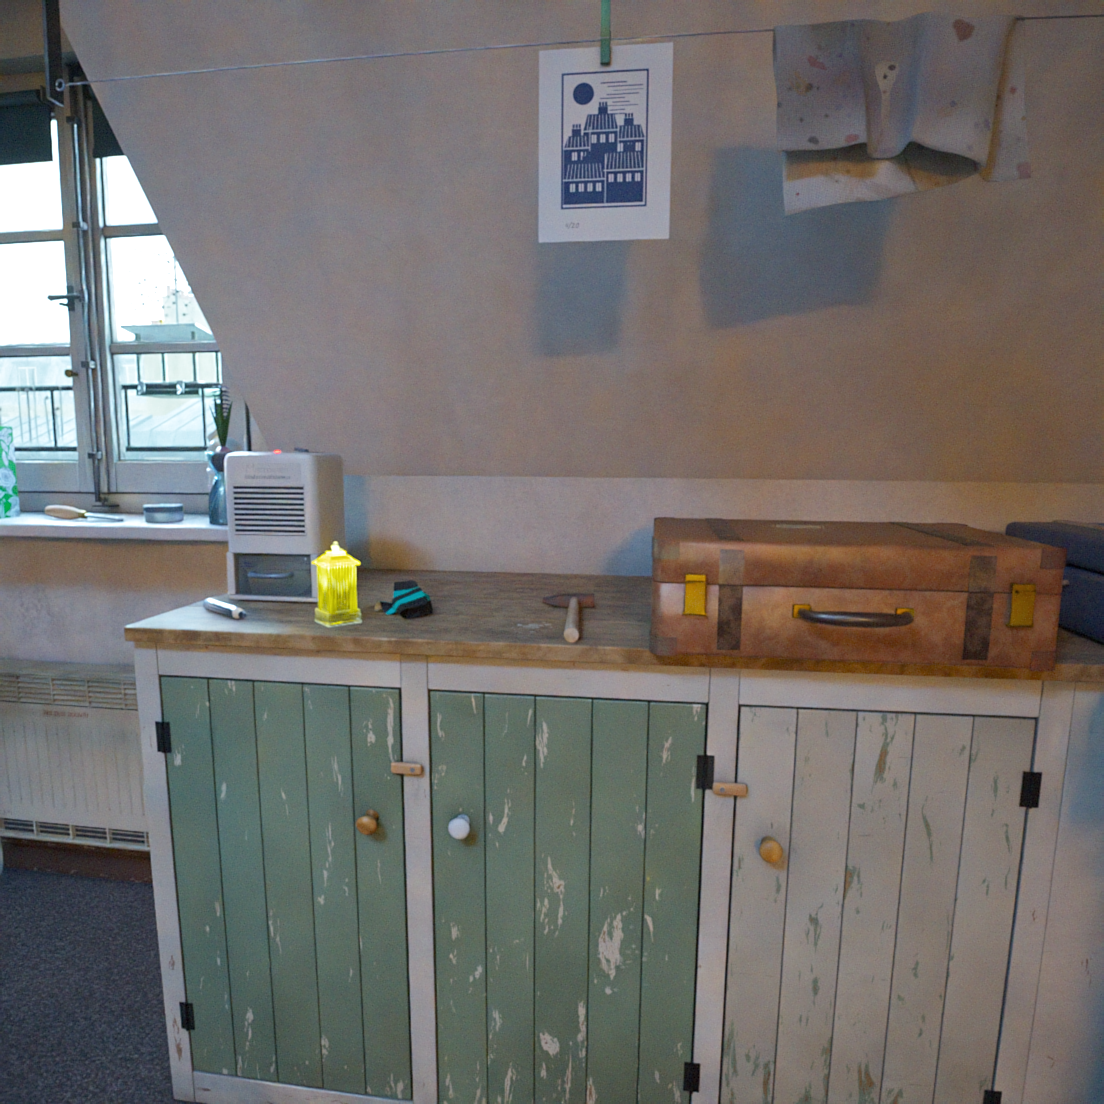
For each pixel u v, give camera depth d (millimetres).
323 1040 1146
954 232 1077
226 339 1367
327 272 1238
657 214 810
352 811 1083
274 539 1229
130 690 1627
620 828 1030
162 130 1080
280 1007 1149
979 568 865
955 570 871
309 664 1061
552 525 1572
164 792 1123
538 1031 1092
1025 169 758
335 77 1003
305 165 1101
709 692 987
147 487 1746
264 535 1230
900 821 975
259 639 1043
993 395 1286
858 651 901
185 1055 1187
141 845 1683
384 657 1044
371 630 1059
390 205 1137
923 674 925
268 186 1132
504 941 1078
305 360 1386
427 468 1576
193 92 1035
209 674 1085
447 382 1393
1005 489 1439
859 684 959
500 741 1036
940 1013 1003
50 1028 1348
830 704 967
